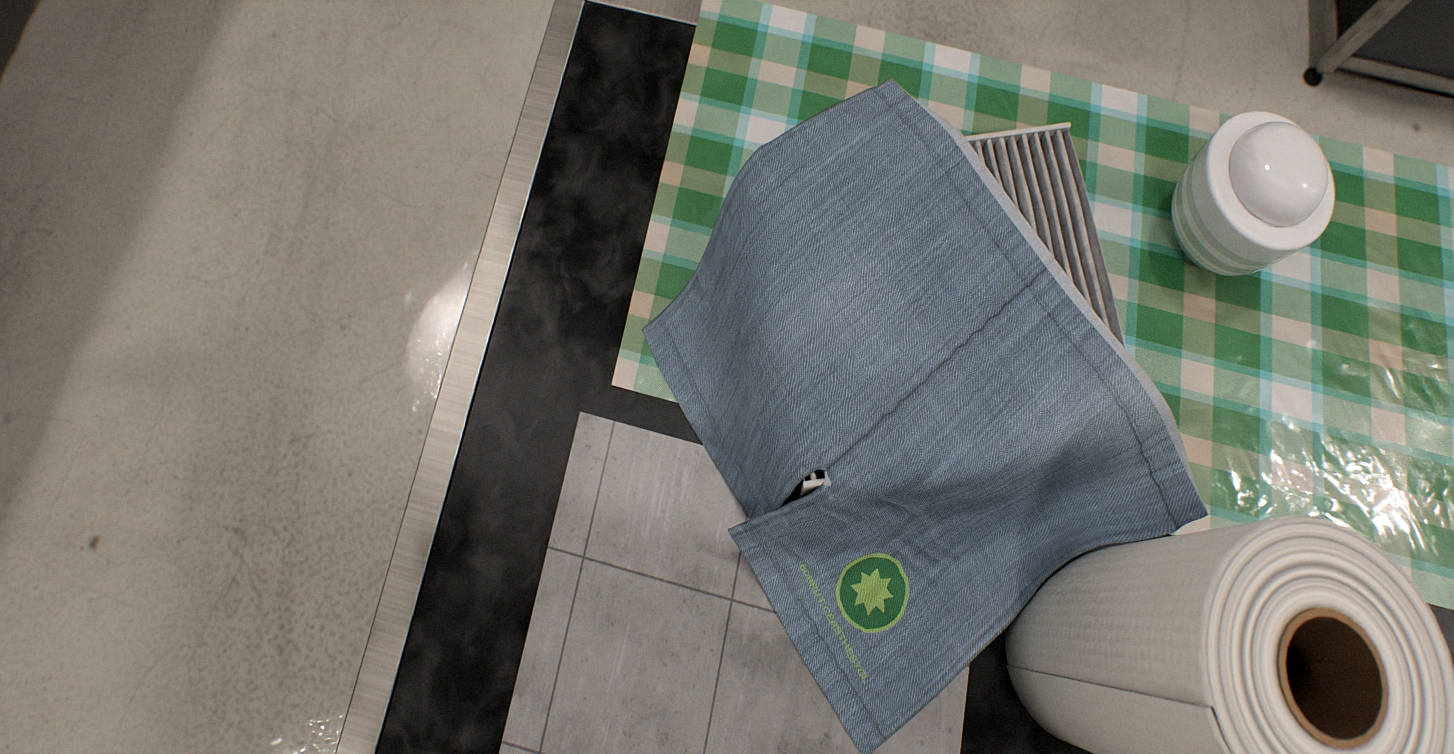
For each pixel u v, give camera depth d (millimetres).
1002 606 495
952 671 496
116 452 1359
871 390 452
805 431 448
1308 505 530
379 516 1334
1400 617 291
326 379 1398
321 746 1238
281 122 1535
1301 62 1592
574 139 601
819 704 494
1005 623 491
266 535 1324
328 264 1456
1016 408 451
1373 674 288
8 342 1410
